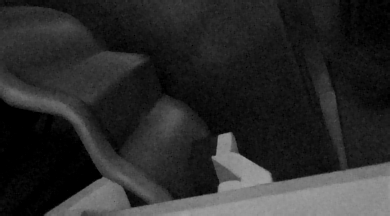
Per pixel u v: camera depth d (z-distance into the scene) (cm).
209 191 10.9
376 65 98.7
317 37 77.9
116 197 11.0
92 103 10.1
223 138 11.3
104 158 9.4
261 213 6.0
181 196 11.0
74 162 19.5
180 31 17.5
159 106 14.5
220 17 16.6
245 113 19.0
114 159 9.7
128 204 11.4
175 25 17.4
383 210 5.3
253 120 19.0
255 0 15.7
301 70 17.2
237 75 17.9
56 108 8.9
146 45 18.5
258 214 6.0
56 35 13.0
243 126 19.4
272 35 16.3
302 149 19.1
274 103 18.2
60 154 19.1
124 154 10.8
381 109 104.9
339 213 5.5
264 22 16.1
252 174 8.6
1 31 11.1
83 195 10.3
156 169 11.0
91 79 11.5
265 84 17.7
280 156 19.8
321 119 20.0
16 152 19.2
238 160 9.6
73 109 8.9
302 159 19.5
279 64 17.0
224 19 16.6
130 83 12.6
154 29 17.9
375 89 102.3
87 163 19.6
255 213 6.1
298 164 19.7
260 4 15.8
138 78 13.4
